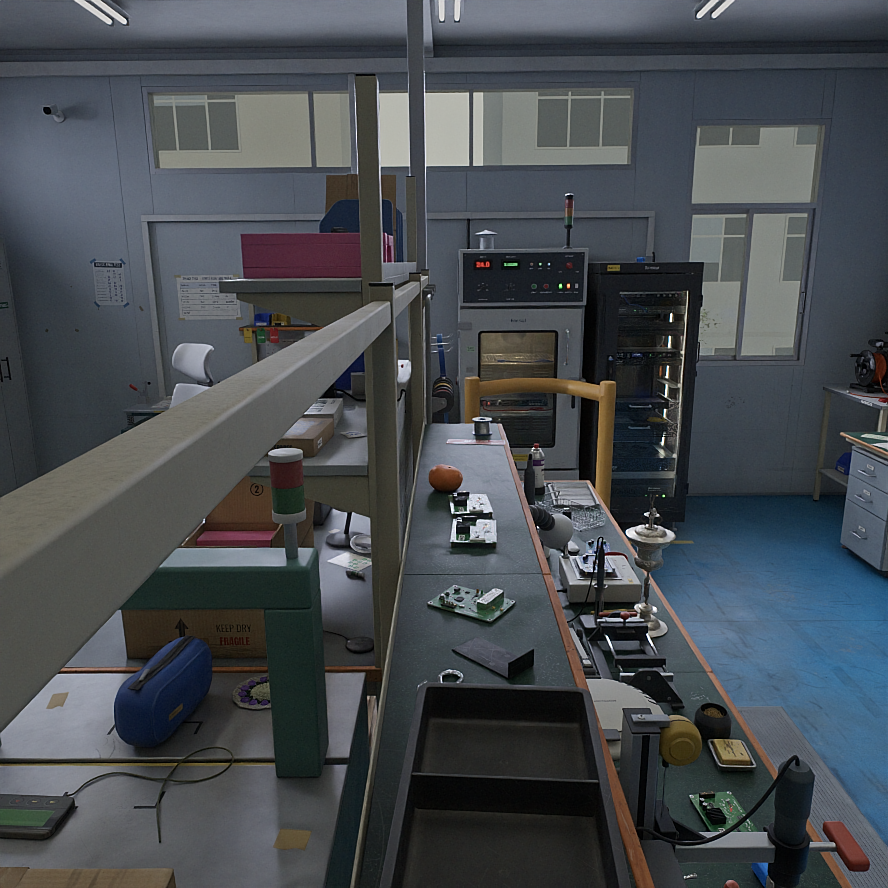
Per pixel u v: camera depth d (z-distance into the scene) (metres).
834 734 2.685
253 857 1.056
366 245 1.337
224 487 0.255
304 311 1.370
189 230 4.979
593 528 2.544
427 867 0.564
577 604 1.982
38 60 4.726
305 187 4.908
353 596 1.880
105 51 4.709
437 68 4.682
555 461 4.564
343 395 2.179
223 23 4.227
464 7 3.995
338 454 1.517
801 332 5.147
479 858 0.572
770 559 4.257
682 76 4.732
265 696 1.442
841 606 3.674
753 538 4.580
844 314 5.096
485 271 4.284
